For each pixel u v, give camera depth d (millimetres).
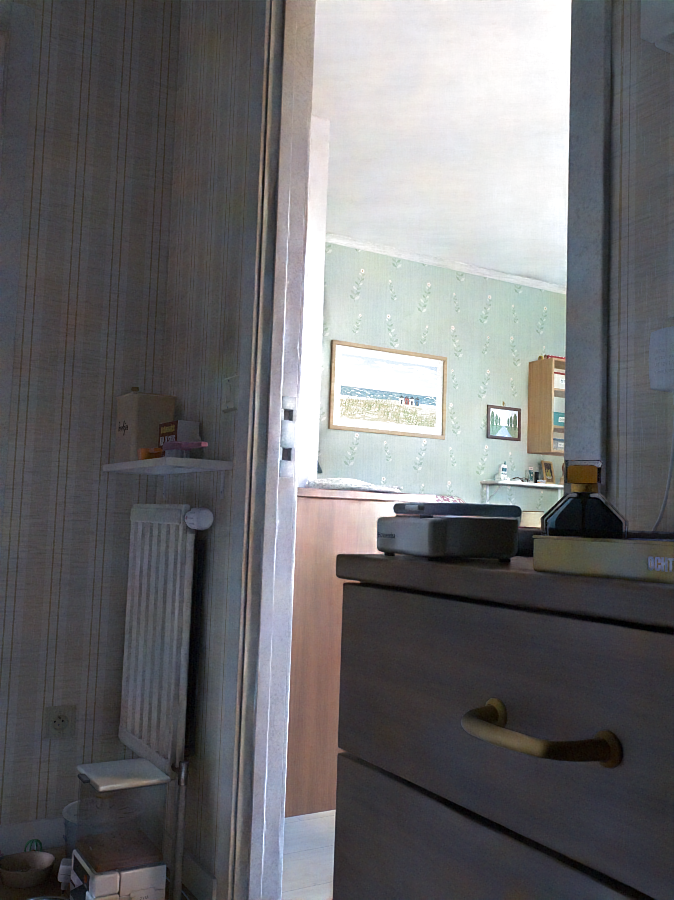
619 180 1022
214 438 2025
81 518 2240
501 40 3213
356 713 735
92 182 2301
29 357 2195
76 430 2245
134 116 2369
